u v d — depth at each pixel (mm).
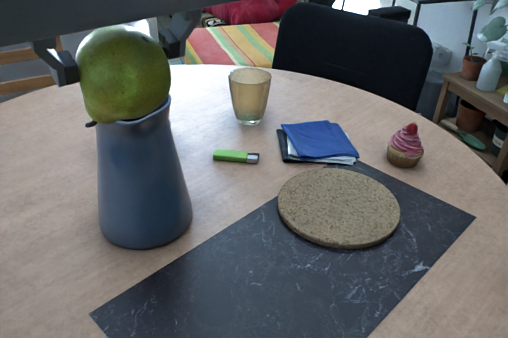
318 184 738
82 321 523
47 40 278
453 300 564
